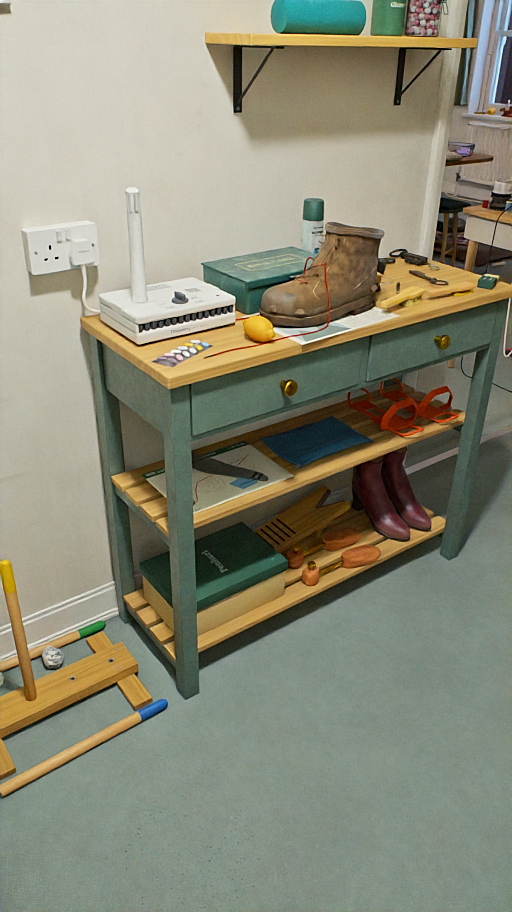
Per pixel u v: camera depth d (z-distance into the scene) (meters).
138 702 1.702
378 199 1.937
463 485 2.076
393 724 1.684
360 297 1.580
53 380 1.597
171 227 1.609
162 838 1.435
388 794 1.529
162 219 1.588
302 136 1.711
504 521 2.402
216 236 1.688
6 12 1.249
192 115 1.527
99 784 1.535
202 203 1.630
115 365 1.519
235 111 1.575
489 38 6.790
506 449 2.823
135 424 1.778
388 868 1.393
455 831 1.460
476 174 7.051
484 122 6.872
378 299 1.690
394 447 1.870
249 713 1.703
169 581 1.774
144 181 1.526
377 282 1.725
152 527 1.606
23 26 1.273
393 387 2.177
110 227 1.525
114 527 1.792
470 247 3.222
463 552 2.253
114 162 1.471
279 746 1.626
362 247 1.508
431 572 2.165
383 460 2.200
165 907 1.322
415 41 1.585
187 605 1.592
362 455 1.821
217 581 1.778
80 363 1.618
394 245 2.046
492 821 1.481
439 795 1.529
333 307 1.534
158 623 1.956
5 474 1.624
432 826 1.469
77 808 1.487
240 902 1.333
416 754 1.615
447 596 2.074
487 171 6.950
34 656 1.826
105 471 1.728
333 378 1.558
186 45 1.457
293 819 1.476
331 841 1.437
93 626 1.908
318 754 1.610
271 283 1.570
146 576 1.821
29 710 1.641
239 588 1.788
